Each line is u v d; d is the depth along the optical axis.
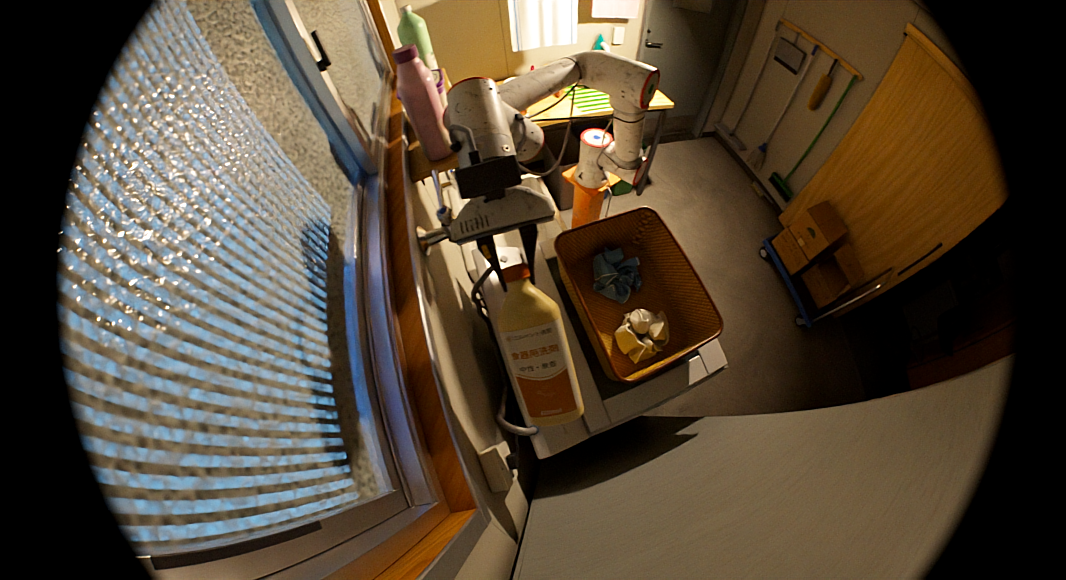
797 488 0.163
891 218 0.846
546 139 1.796
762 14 1.052
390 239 0.442
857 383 1.333
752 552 0.123
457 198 1.188
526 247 0.365
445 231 0.502
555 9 0.902
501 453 0.421
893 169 0.712
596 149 0.961
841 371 1.403
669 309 0.729
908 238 0.737
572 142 1.764
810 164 1.436
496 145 0.332
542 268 0.791
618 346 0.700
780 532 0.124
